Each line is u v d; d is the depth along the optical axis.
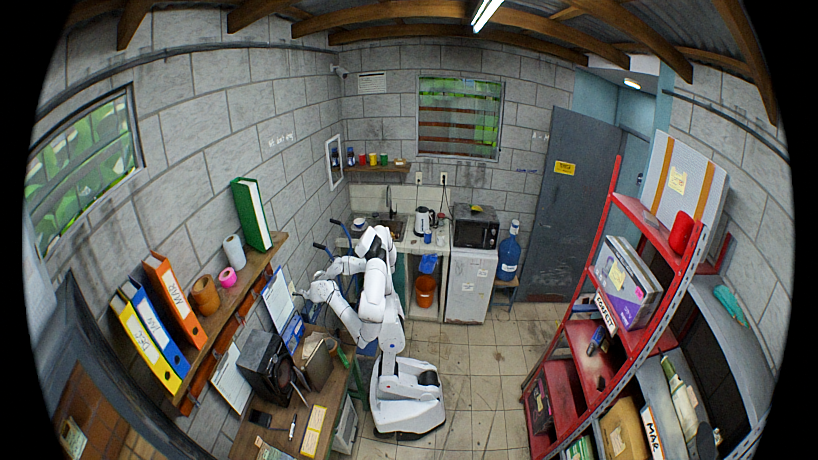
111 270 0.296
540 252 2.427
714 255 0.380
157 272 0.399
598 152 1.798
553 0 0.739
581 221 2.168
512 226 2.317
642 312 0.664
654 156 0.682
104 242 0.266
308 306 1.656
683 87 0.470
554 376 1.415
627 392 0.825
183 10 0.395
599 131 1.707
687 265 0.384
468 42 1.760
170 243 0.582
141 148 0.405
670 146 0.555
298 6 0.957
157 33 0.319
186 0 0.343
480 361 2.218
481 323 2.519
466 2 1.010
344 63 1.979
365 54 1.924
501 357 2.229
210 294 0.670
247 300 1.055
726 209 0.294
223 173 0.861
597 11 0.482
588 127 1.723
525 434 1.582
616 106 1.658
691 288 0.356
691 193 0.452
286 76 1.240
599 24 0.751
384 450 1.588
